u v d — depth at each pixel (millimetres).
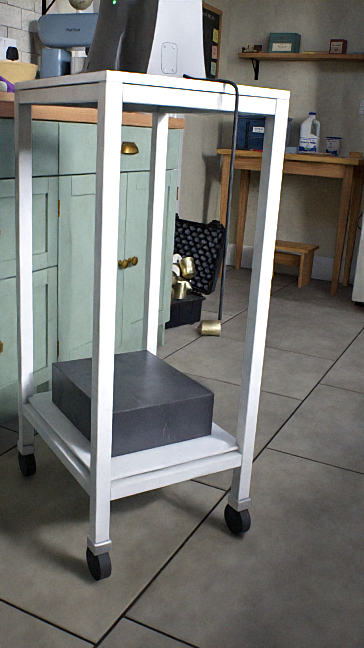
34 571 1255
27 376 1514
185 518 1464
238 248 4213
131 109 1463
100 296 1065
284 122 1161
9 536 1358
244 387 1317
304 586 1258
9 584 1213
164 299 2527
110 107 980
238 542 1388
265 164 1185
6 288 1674
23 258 1428
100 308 1070
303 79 3867
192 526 1436
